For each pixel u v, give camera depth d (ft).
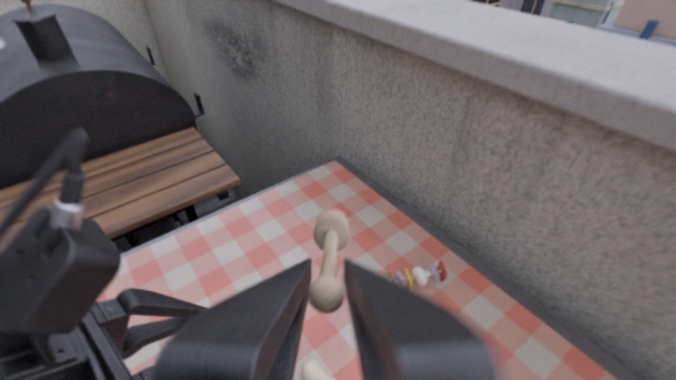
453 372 0.216
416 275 1.674
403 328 0.252
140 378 0.689
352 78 2.280
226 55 3.900
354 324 0.394
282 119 3.403
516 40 1.488
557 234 1.565
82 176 0.516
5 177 2.271
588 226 1.439
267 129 3.818
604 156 1.287
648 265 1.317
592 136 1.292
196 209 5.964
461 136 1.769
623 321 1.484
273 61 3.063
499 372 0.217
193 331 0.244
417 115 1.952
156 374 0.214
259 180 4.810
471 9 1.863
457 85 1.666
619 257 1.390
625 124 1.141
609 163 1.283
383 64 2.003
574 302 1.636
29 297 0.489
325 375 1.337
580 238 1.487
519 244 1.753
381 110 2.179
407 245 1.918
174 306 0.903
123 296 0.833
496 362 0.219
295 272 0.394
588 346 1.493
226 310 0.282
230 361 0.218
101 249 0.539
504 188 1.690
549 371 1.415
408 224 2.037
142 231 3.770
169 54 6.011
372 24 1.856
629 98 1.106
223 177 2.332
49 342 0.611
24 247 0.535
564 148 1.389
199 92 5.451
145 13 6.034
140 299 0.839
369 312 0.307
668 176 1.159
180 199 2.172
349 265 0.424
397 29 1.735
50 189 2.264
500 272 1.932
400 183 2.325
